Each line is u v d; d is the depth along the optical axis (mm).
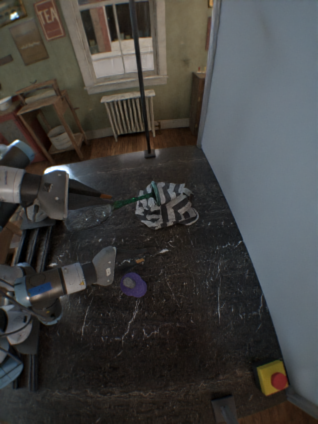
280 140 318
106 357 384
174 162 796
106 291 488
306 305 286
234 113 477
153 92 1952
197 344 396
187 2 1225
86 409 305
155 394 330
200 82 1748
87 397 323
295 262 320
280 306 374
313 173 252
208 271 507
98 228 614
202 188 697
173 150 850
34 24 1159
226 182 632
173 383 344
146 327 428
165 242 571
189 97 2197
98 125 2397
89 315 448
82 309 458
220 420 276
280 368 301
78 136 2269
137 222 621
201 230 589
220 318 429
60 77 1716
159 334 416
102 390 335
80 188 322
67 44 1426
